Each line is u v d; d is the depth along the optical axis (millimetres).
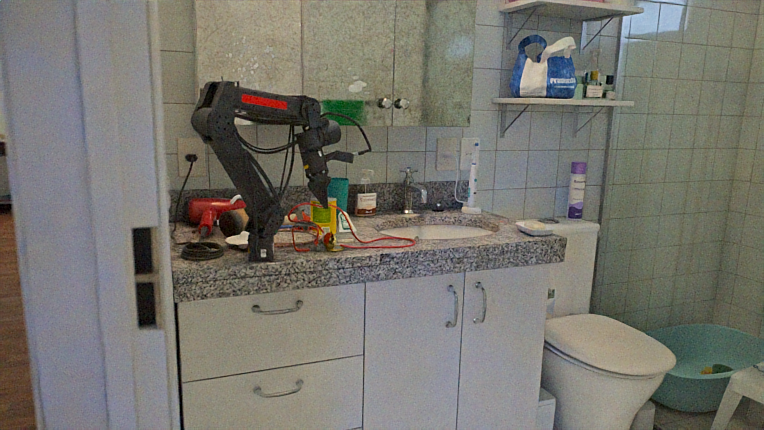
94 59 648
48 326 695
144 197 708
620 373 1713
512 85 1957
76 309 704
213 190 1727
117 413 737
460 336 1608
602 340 1883
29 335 696
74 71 652
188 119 1680
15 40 625
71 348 710
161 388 764
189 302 1292
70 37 644
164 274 744
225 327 1336
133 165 696
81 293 702
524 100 1881
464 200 2082
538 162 2205
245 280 1281
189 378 1327
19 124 642
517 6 1899
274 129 1784
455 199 2067
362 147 1910
